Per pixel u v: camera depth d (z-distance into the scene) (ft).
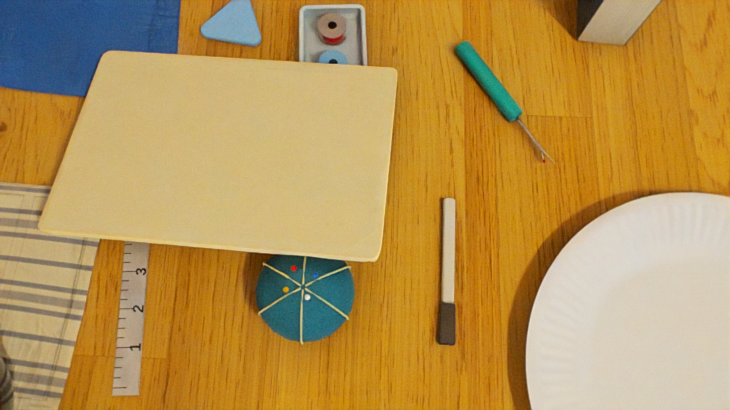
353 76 1.316
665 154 1.346
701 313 1.240
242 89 1.312
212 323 1.230
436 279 1.260
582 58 1.416
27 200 1.301
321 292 1.129
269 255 1.272
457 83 1.395
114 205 1.194
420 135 1.356
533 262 1.272
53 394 1.182
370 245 1.134
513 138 1.355
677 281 1.259
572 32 1.437
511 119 1.340
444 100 1.382
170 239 1.156
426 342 1.222
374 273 1.263
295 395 1.190
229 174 1.216
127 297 1.239
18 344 1.213
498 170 1.332
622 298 1.249
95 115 1.296
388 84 1.302
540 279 1.261
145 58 1.363
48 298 1.240
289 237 1.148
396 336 1.225
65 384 1.193
